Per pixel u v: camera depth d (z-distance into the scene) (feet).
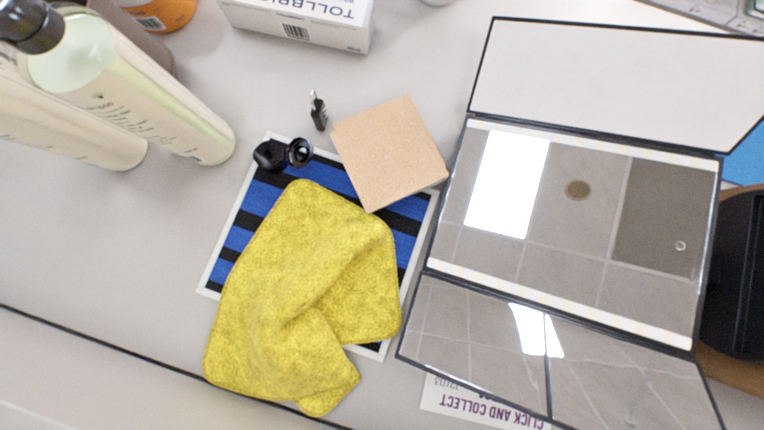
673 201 0.742
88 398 0.657
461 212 0.867
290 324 0.808
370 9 0.918
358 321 0.877
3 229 0.912
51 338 0.814
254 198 0.939
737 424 0.882
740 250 0.771
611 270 0.744
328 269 0.794
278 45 1.034
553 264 0.779
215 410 0.757
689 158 0.753
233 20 1.002
